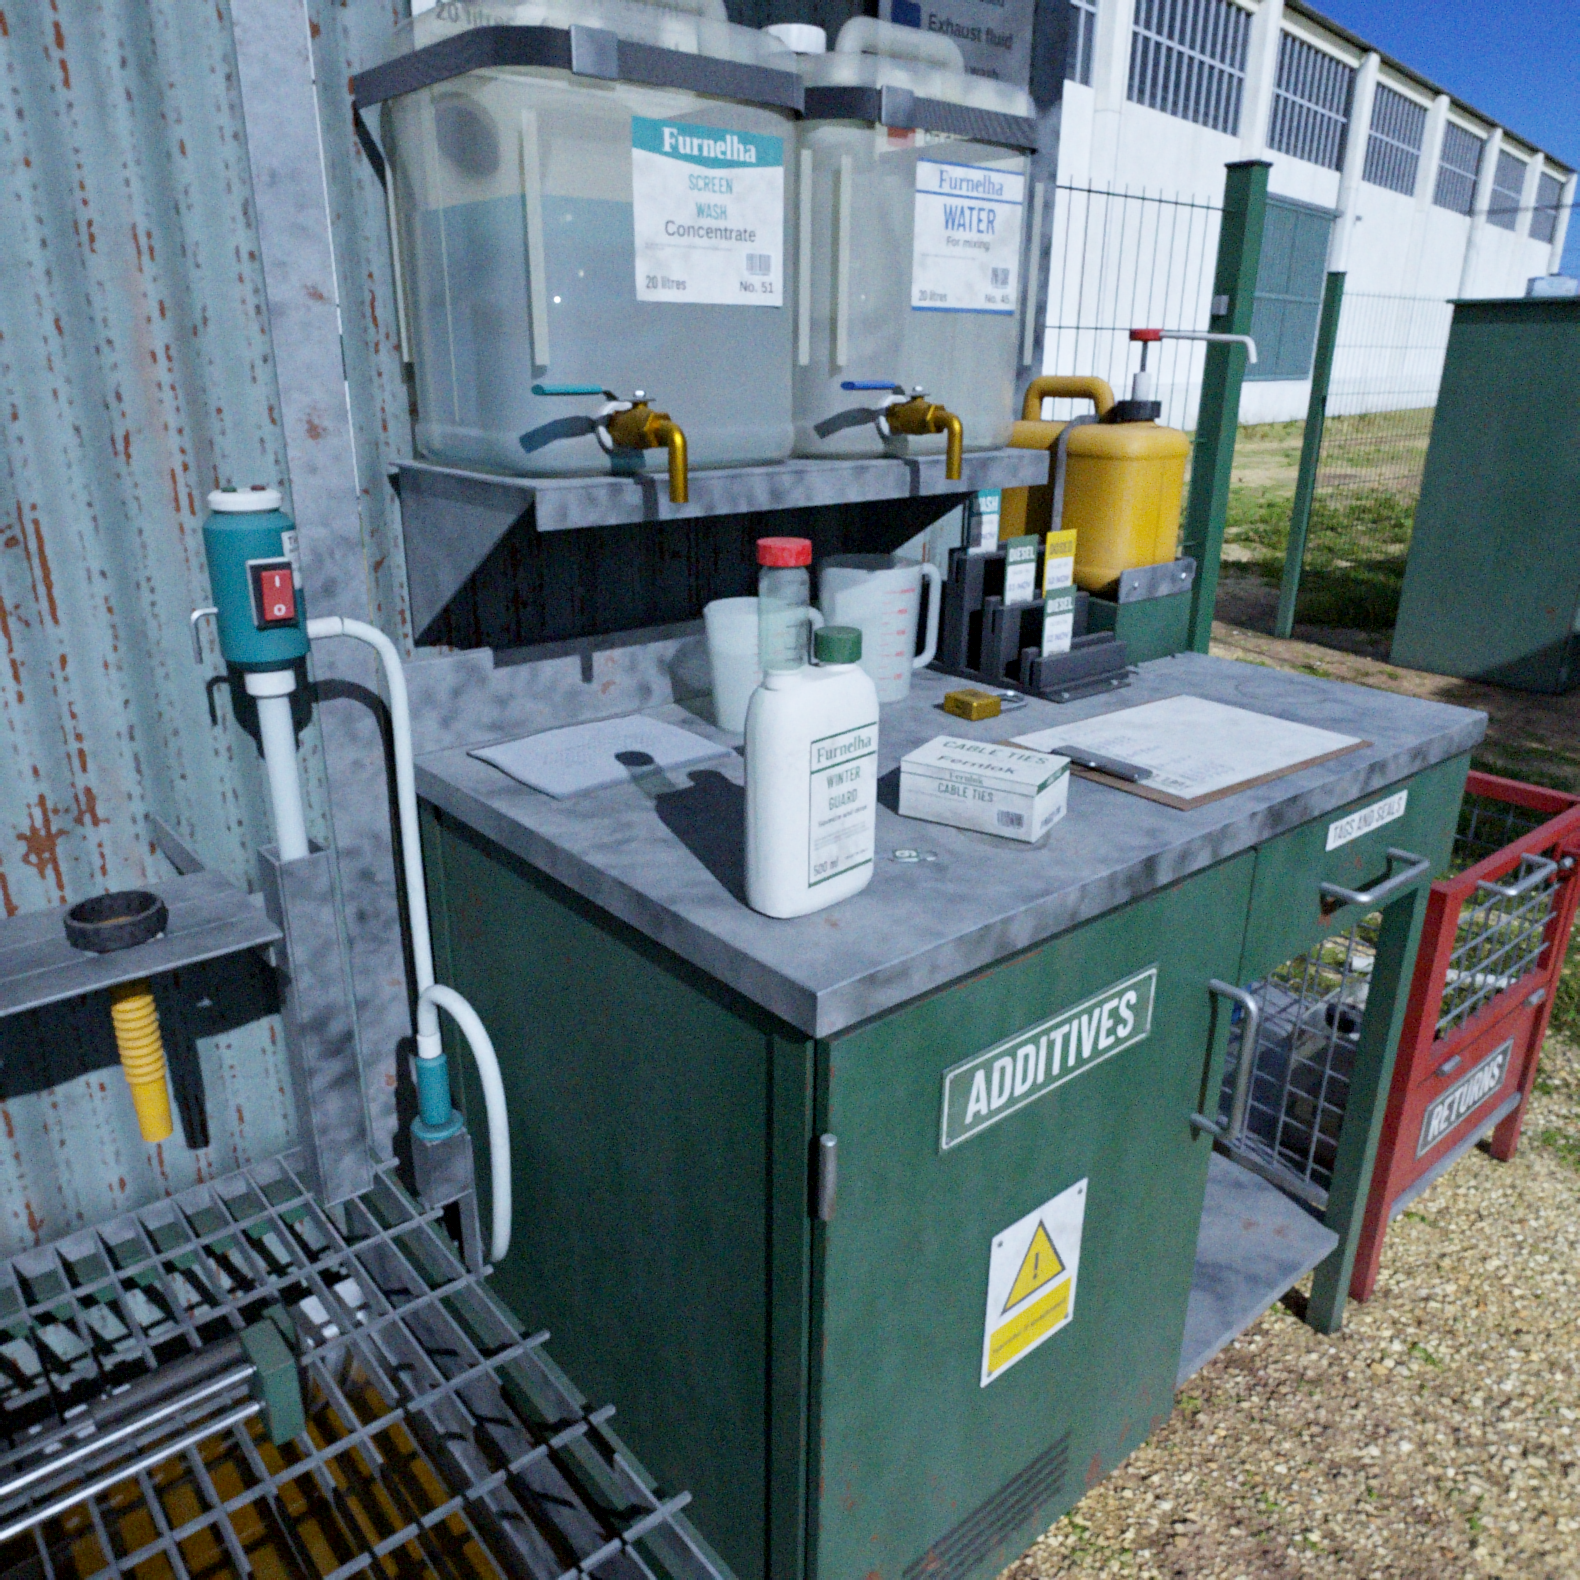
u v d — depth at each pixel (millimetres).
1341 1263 1587
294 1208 1225
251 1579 810
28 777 1013
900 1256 884
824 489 1122
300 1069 1106
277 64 993
